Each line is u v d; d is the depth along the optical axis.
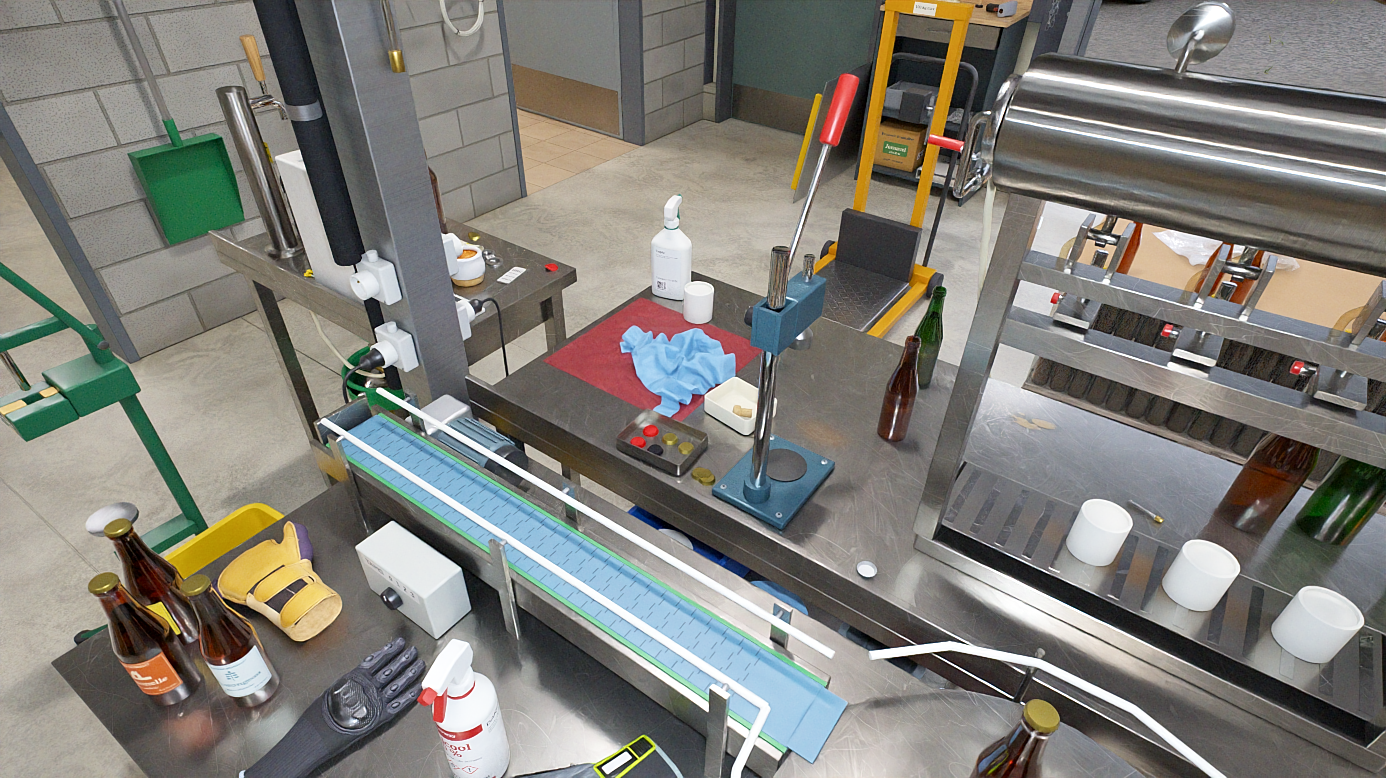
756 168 4.954
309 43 1.166
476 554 1.085
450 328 1.488
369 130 1.198
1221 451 2.569
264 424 2.805
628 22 4.813
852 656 1.110
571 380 1.637
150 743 0.995
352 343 3.239
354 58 1.137
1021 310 1.021
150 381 3.000
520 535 1.112
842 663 1.100
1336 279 2.563
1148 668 1.108
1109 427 1.544
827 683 0.936
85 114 2.686
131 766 1.816
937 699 0.922
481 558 1.080
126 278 2.969
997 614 1.175
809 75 5.219
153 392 2.945
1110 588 1.171
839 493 1.377
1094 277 0.910
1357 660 1.085
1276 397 0.876
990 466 1.443
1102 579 1.185
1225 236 0.775
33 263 3.726
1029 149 0.817
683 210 4.405
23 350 3.149
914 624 1.109
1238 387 0.890
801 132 5.460
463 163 4.060
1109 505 1.209
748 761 0.900
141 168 2.787
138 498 2.500
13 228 4.014
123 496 2.506
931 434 1.515
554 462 2.669
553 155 5.068
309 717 0.989
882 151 4.708
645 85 5.046
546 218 4.280
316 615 1.149
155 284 3.058
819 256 3.972
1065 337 0.972
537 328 3.363
